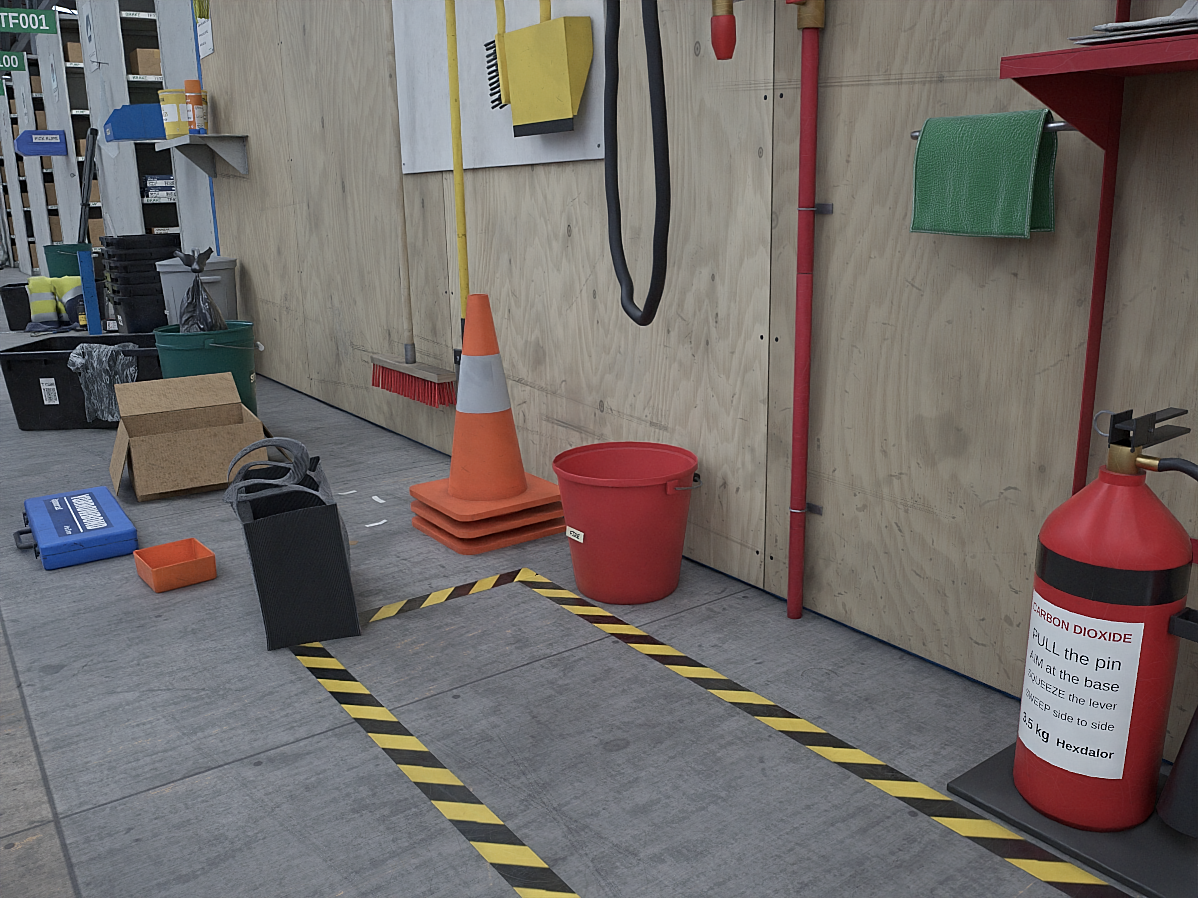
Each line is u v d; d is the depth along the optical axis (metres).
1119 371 1.197
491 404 2.093
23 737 1.359
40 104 9.584
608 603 1.783
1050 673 1.084
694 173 1.767
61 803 1.205
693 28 1.706
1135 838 1.077
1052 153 1.185
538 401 2.342
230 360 2.957
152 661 1.588
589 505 1.719
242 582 1.916
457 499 2.124
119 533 2.058
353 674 1.535
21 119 9.824
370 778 1.255
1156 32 0.859
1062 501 1.288
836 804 1.179
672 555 1.778
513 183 2.273
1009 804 1.148
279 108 3.477
